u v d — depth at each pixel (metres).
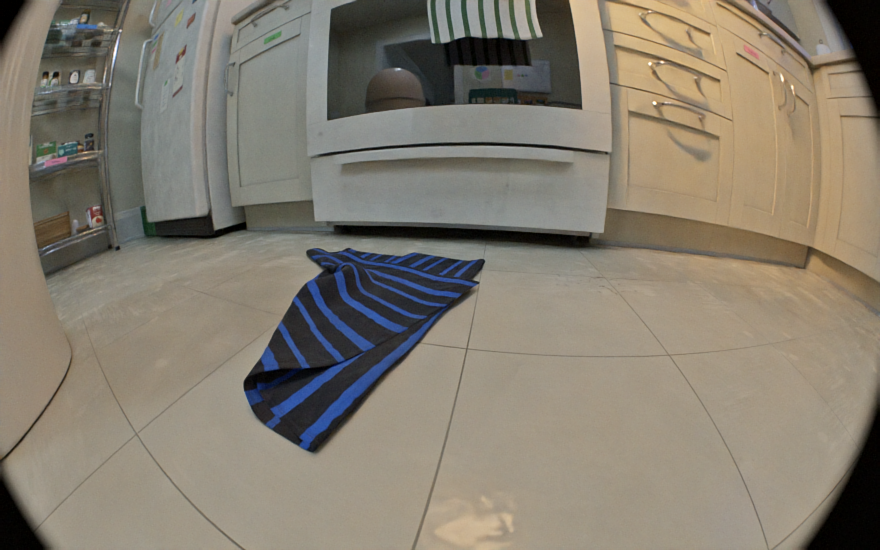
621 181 0.506
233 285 0.399
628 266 0.454
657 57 0.370
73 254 0.589
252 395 0.164
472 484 0.119
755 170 0.339
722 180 0.398
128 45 0.578
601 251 0.558
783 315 0.169
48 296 0.097
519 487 0.113
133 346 0.195
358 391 0.181
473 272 0.421
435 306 0.318
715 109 0.345
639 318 0.270
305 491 0.108
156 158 0.739
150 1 0.533
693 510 0.053
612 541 0.063
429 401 0.188
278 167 0.741
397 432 0.159
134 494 0.053
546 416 0.162
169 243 0.804
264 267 0.491
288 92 0.653
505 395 0.189
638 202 0.506
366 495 0.112
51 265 0.429
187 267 0.497
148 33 0.677
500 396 0.188
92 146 0.531
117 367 0.152
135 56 0.675
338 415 0.159
